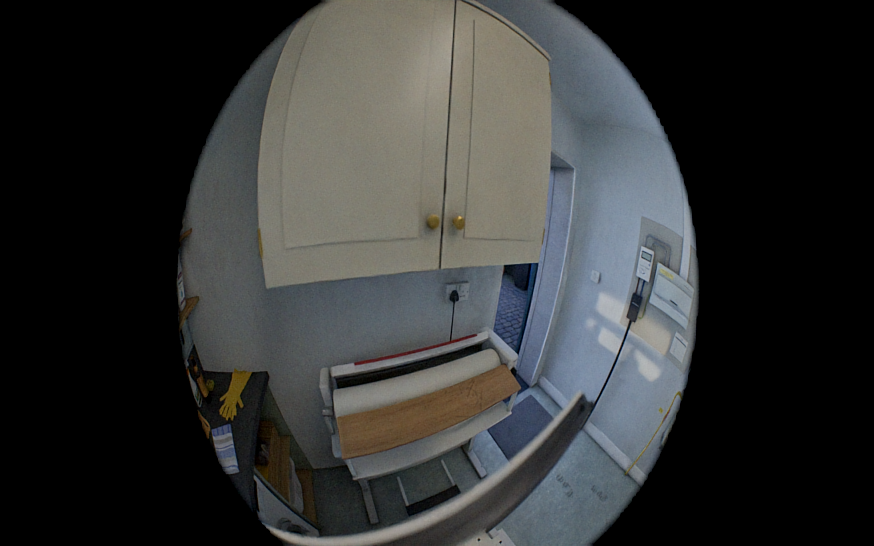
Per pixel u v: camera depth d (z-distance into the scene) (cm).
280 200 32.7
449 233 54.5
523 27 47.2
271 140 26.9
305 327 77.9
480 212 56.6
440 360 96.5
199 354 43.9
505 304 390.3
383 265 48.9
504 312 360.0
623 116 69.5
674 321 62.0
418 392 75.6
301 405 86.6
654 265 82.0
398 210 46.1
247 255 56.2
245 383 59.5
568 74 68.7
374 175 41.0
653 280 83.7
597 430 125.4
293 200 34.1
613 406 114.5
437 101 41.0
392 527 81.6
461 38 35.6
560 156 117.9
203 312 45.1
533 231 69.6
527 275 446.0
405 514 91.6
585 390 146.8
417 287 98.5
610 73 40.6
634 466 68.6
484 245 61.2
